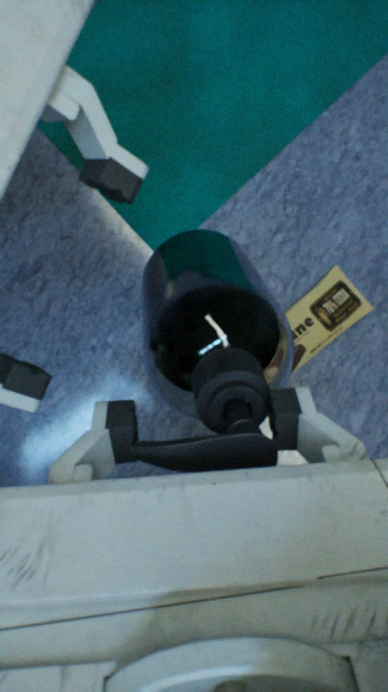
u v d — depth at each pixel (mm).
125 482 168
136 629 135
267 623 134
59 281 636
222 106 636
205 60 635
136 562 146
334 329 626
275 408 204
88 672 125
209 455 191
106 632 134
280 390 212
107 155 201
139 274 638
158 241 635
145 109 633
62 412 638
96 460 197
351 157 643
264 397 223
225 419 222
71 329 637
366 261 645
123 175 207
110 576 143
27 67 170
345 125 643
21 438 637
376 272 646
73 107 189
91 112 193
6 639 134
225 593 141
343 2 638
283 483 164
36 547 151
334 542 148
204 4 634
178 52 634
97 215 636
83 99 190
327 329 625
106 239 637
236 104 636
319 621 134
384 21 640
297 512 156
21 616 139
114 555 148
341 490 161
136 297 639
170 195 635
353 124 643
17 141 174
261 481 165
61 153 635
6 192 633
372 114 644
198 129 635
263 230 642
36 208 635
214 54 635
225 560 145
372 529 150
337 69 639
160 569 144
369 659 122
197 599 140
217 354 231
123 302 638
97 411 208
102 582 142
